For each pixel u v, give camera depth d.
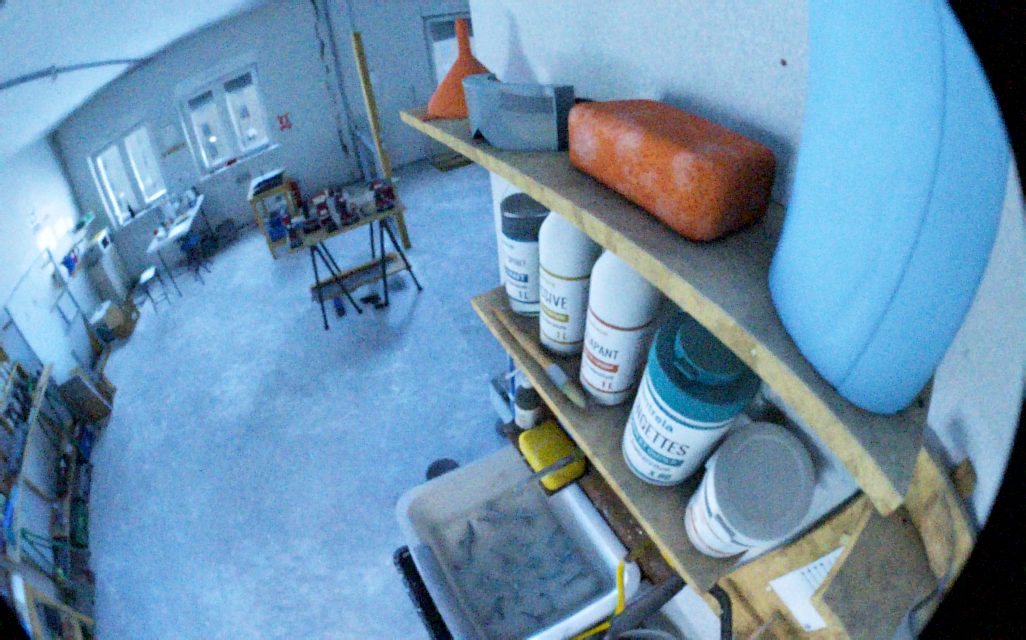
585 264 0.463
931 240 0.054
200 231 4.392
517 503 1.143
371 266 3.054
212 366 2.702
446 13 4.231
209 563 1.422
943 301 0.054
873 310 0.093
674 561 0.318
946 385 0.096
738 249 0.214
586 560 0.947
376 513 1.761
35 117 1.174
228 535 1.595
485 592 0.911
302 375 2.559
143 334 3.173
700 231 0.212
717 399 0.277
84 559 1.064
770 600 0.290
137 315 3.414
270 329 2.984
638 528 0.706
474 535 1.070
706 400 0.279
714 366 0.287
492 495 1.158
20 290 1.453
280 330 2.959
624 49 0.352
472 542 1.044
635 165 0.240
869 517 0.131
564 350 0.562
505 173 0.352
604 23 0.355
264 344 2.848
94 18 0.754
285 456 2.049
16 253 1.530
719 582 0.418
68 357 2.143
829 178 0.106
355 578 1.467
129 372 2.715
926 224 0.055
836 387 0.120
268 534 1.634
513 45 0.540
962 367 0.077
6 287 1.323
